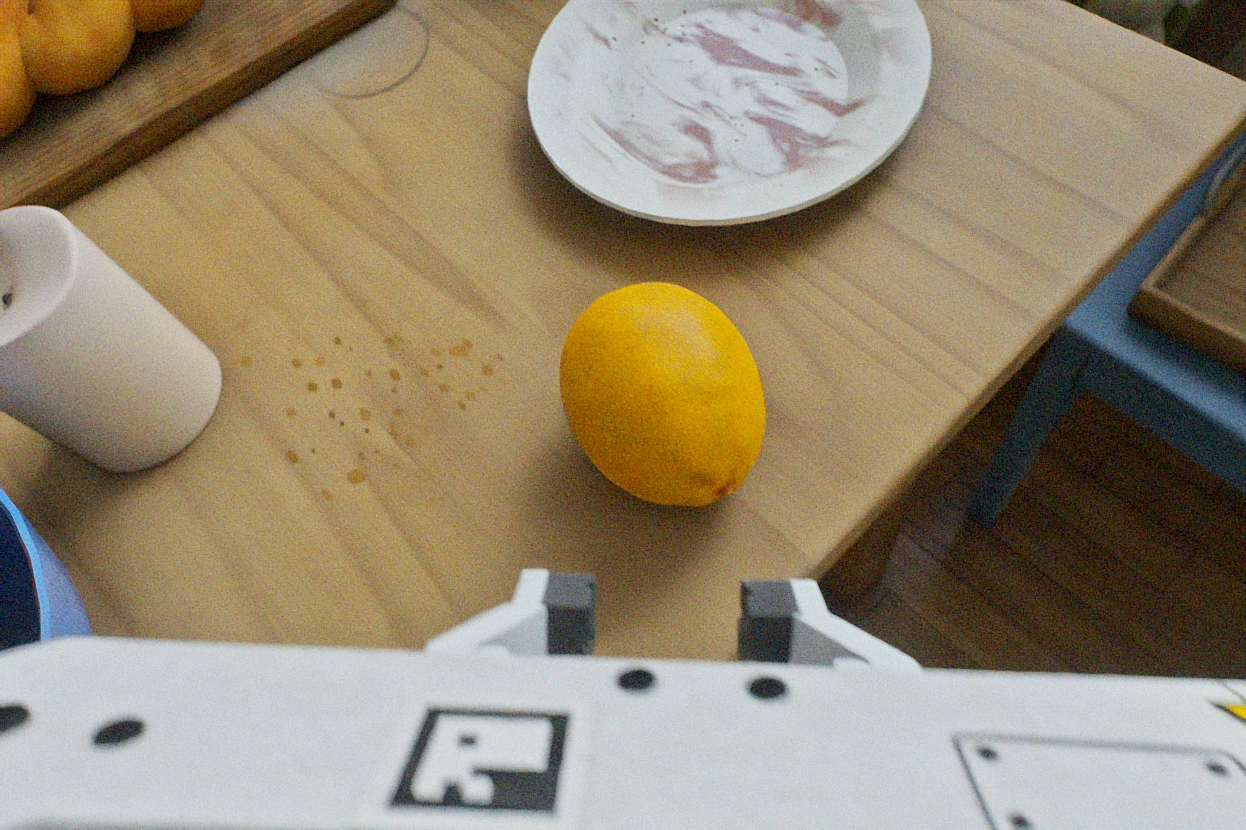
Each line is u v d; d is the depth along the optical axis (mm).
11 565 367
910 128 428
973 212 401
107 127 493
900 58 424
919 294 386
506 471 378
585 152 429
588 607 161
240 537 384
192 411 403
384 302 430
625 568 351
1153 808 100
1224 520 1045
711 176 428
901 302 386
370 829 94
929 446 356
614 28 473
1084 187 398
